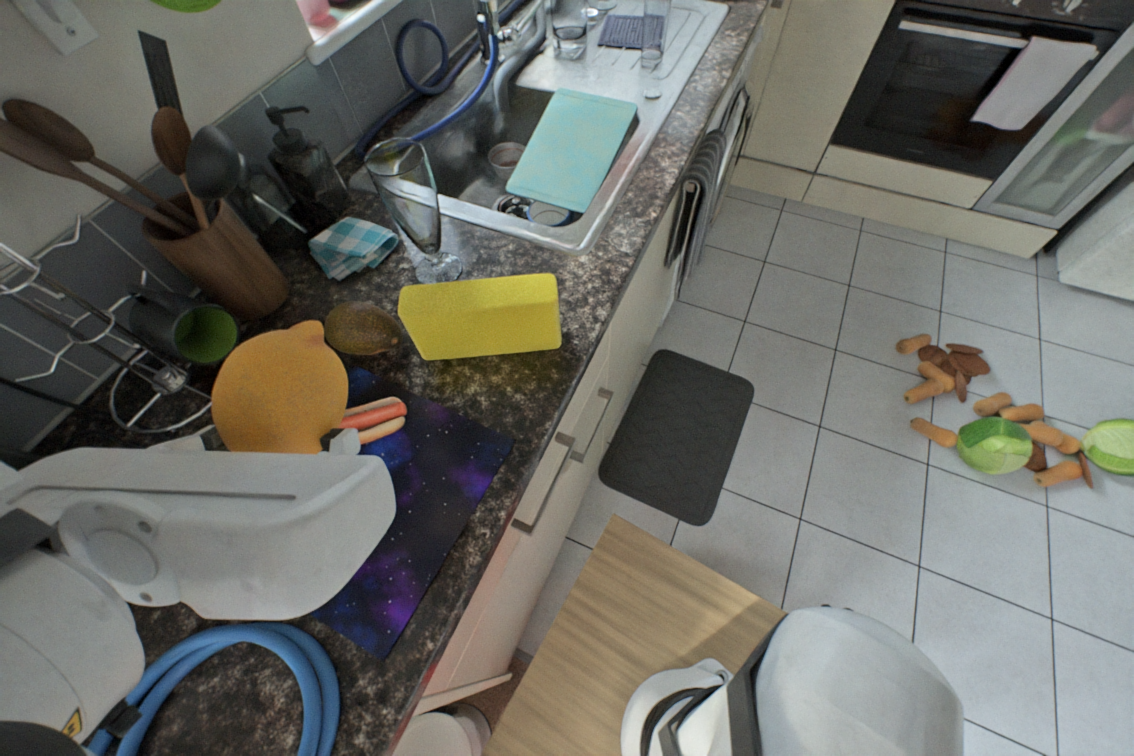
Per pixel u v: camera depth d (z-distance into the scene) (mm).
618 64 1040
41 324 578
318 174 741
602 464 1519
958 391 1559
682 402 1623
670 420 1590
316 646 477
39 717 147
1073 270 1746
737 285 1889
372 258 750
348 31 807
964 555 1364
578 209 885
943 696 240
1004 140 1643
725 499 1463
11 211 527
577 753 532
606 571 627
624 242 764
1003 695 1196
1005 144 1651
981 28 1442
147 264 661
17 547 154
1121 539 1374
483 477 569
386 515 250
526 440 596
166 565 213
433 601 506
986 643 1254
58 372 610
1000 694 1198
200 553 196
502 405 621
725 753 253
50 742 101
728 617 596
